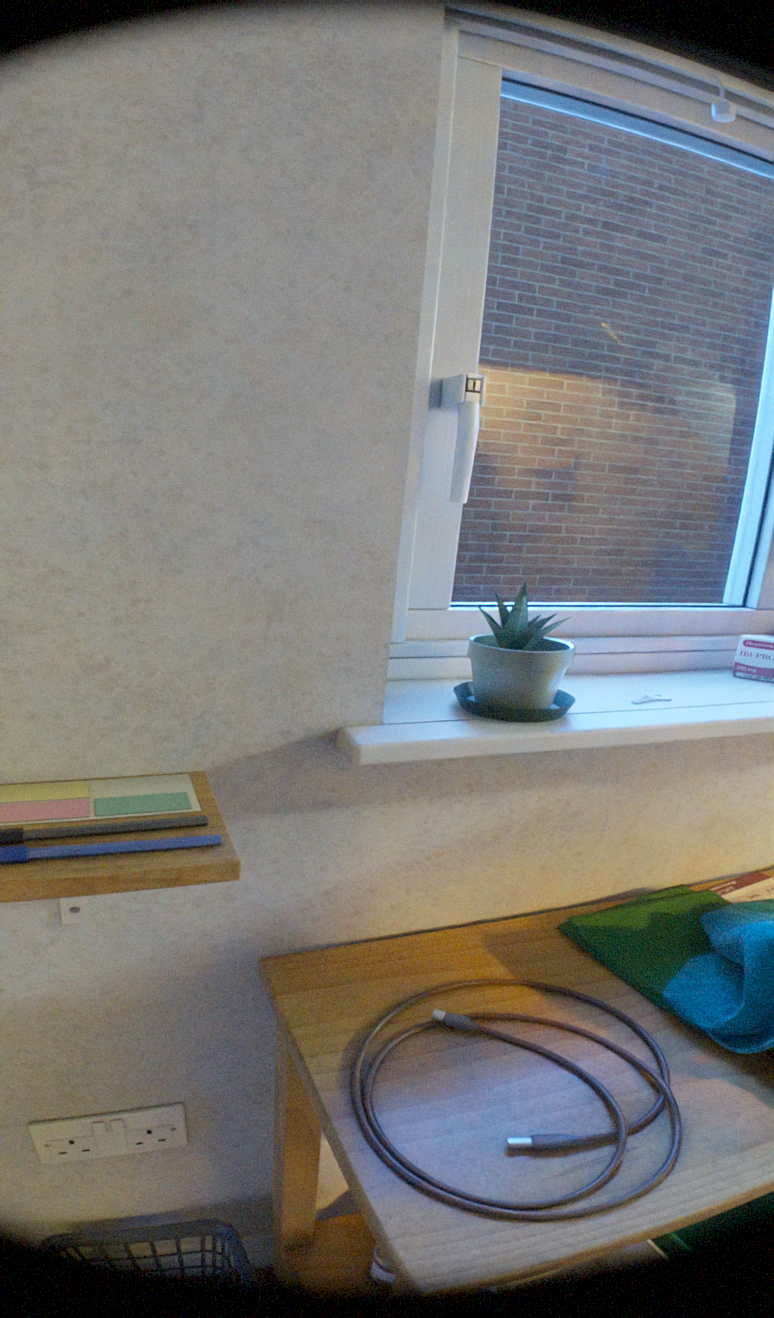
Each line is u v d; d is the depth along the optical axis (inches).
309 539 20.65
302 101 16.76
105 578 19.21
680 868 30.31
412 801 24.66
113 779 20.68
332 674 22.21
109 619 19.57
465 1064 18.93
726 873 31.50
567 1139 15.84
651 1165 15.17
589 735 23.71
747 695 29.44
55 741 20.12
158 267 17.18
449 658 29.75
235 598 20.50
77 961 22.50
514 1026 20.63
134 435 18.32
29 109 14.88
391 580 21.86
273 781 22.71
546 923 26.51
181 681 20.75
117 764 20.91
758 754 29.61
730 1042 19.35
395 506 21.17
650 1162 15.28
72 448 17.95
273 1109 27.49
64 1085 23.91
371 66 16.89
